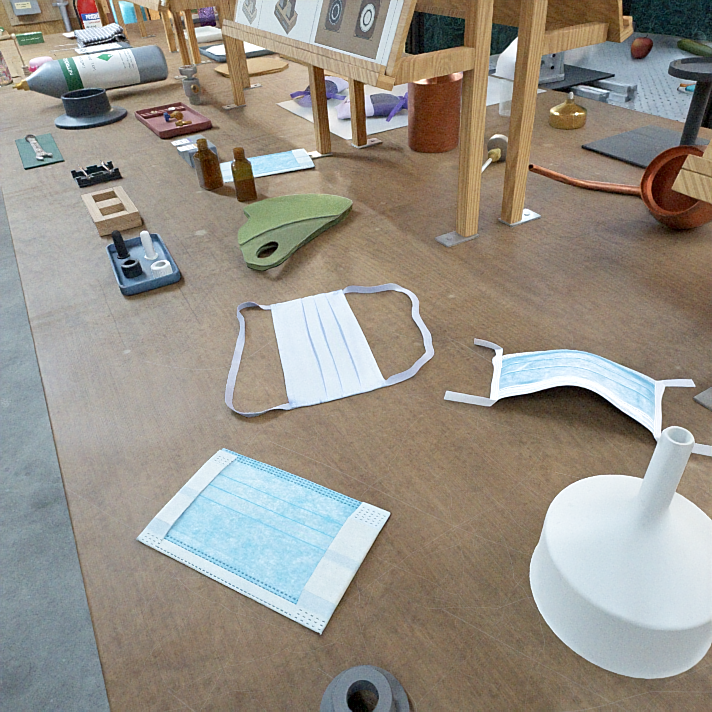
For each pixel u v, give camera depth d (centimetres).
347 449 46.2
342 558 38.0
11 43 228.1
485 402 48.8
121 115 128.6
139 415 50.9
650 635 29.3
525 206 79.9
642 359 52.7
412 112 97.1
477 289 63.8
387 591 36.4
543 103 118.3
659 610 29.1
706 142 93.6
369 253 71.9
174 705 31.9
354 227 78.0
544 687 31.5
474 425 47.4
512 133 69.1
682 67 84.9
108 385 54.5
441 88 92.8
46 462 168.8
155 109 129.5
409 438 46.7
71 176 101.2
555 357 50.1
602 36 66.8
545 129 105.3
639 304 59.6
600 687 31.3
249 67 160.3
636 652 30.5
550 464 43.7
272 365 55.3
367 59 58.3
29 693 117.8
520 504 41.0
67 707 115.3
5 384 199.2
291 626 35.0
